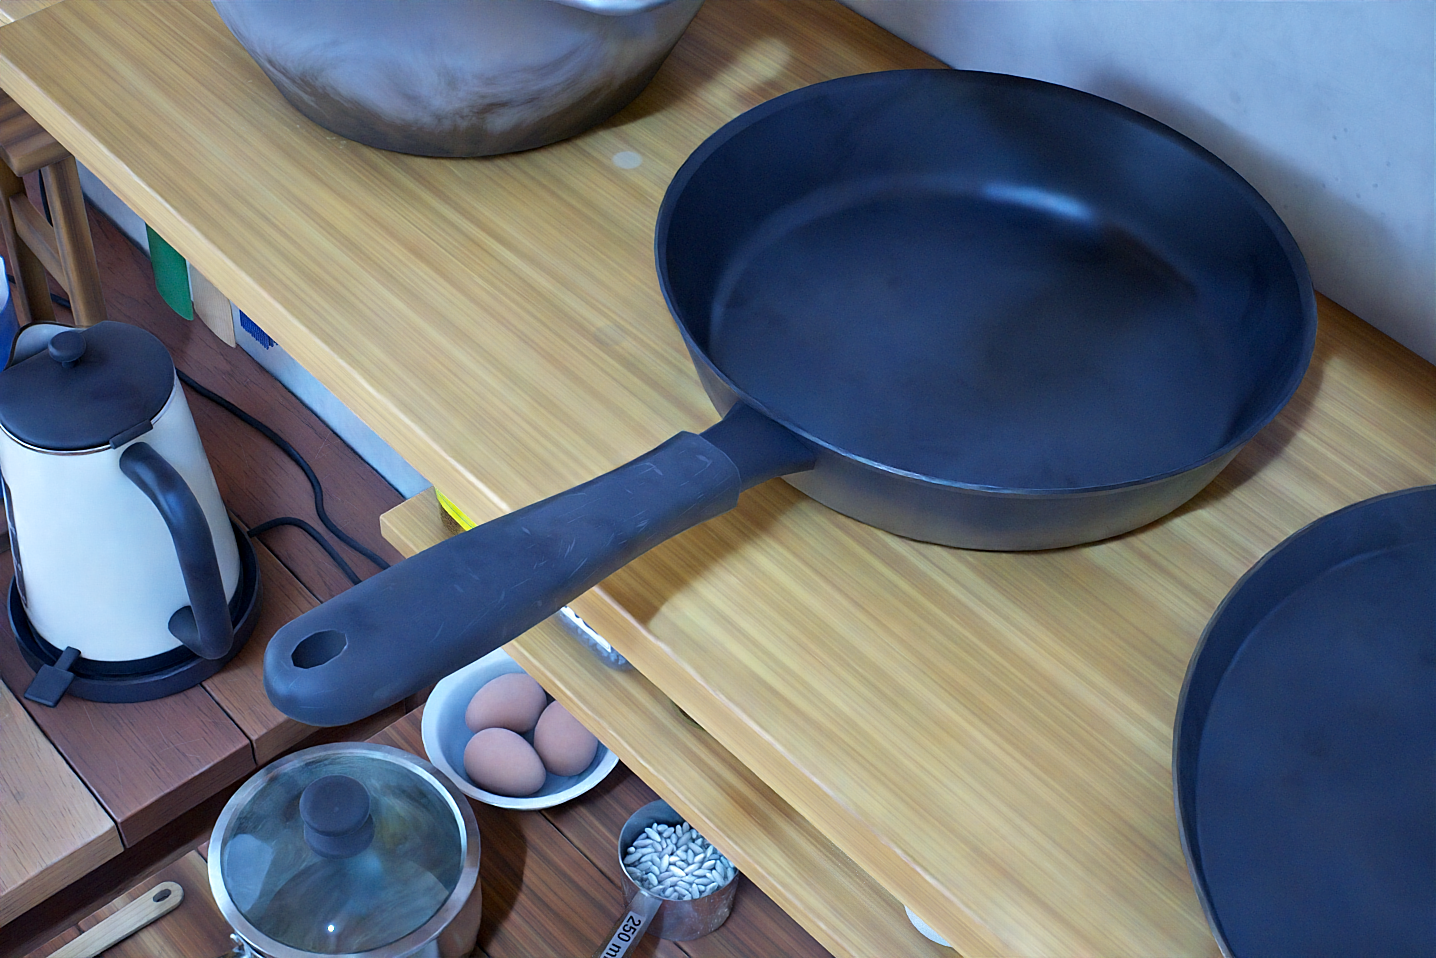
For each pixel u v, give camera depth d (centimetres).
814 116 69.9
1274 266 64.9
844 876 100.1
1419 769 54.0
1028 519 57.0
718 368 58.6
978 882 51.5
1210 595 59.1
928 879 51.6
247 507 142.4
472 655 48.7
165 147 73.6
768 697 55.7
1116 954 49.9
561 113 71.7
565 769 124.7
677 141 74.9
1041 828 52.8
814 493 59.9
